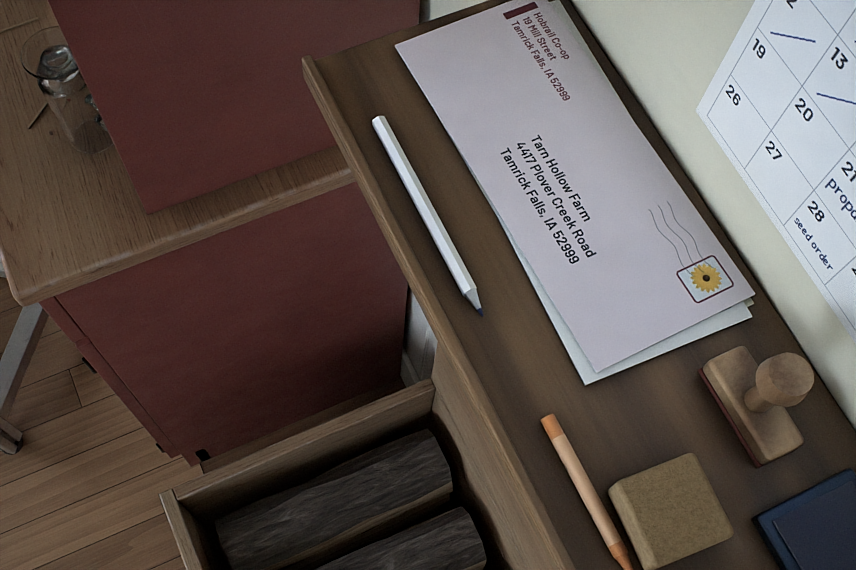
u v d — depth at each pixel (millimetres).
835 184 440
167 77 791
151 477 1708
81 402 1760
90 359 1159
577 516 478
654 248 537
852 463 494
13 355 1648
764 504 484
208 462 1723
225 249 1055
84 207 964
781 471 491
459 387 1227
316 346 1453
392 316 1484
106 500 1688
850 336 477
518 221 541
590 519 478
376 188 544
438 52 587
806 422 503
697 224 544
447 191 552
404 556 1329
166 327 1164
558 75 583
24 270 933
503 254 537
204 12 743
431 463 1384
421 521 1620
